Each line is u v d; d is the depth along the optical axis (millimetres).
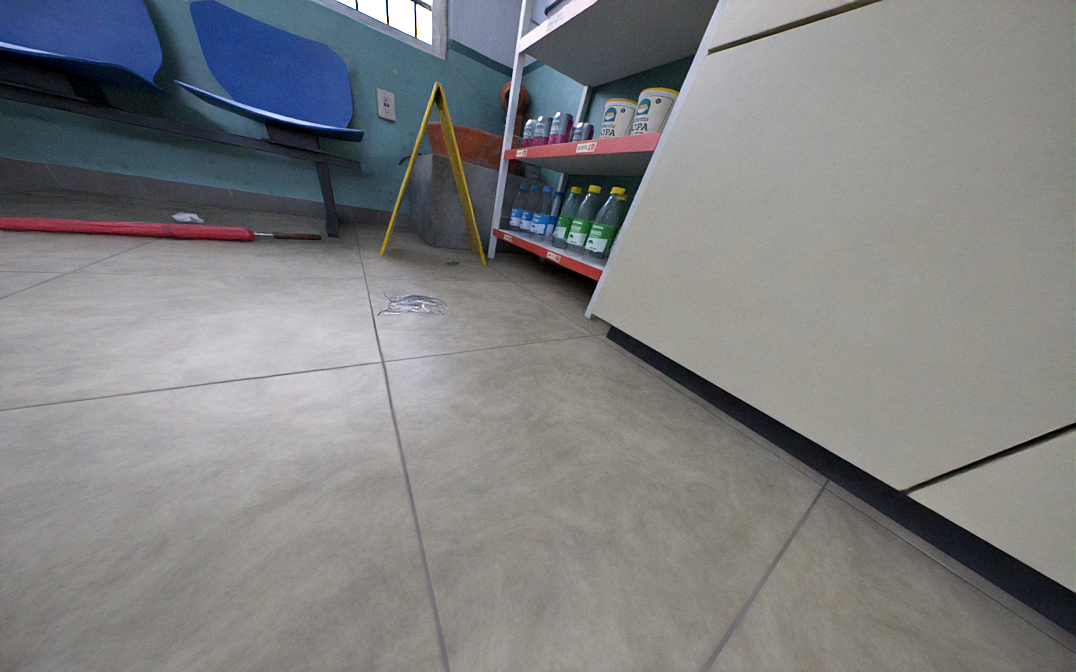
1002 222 207
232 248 748
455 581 194
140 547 181
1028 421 210
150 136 1019
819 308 297
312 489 232
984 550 266
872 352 270
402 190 855
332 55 1063
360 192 1422
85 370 300
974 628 227
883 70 242
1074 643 231
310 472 245
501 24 1269
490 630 175
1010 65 197
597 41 742
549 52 838
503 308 706
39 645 141
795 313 315
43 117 901
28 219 599
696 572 228
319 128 878
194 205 1150
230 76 967
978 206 214
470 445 302
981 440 228
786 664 186
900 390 259
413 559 202
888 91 241
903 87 234
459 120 1424
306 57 1040
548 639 176
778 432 393
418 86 1271
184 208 1069
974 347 224
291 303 524
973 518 236
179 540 188
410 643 165
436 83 744
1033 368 205
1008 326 211
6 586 157
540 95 1275
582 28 702
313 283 631
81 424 247
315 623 165
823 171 280
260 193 1251
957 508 242
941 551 288
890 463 271
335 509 222
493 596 191
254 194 1244
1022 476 215
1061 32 182
